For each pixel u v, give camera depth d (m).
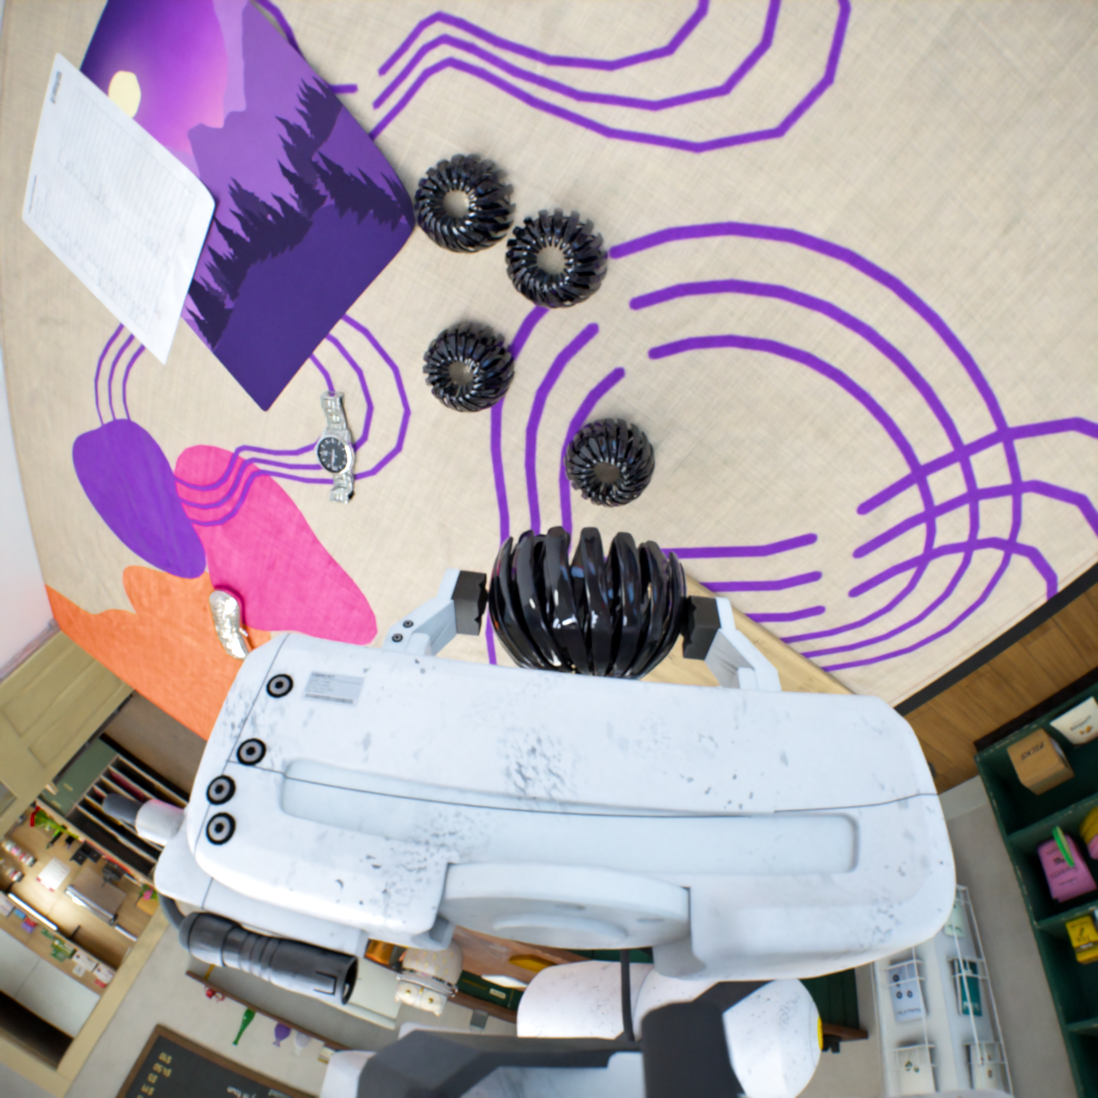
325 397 0.462
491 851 0.106
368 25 0.283
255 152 0.352
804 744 0.126
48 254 0.444
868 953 0.083
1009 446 0.343
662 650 0.175
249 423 0.515
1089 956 0.859
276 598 0.669
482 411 0.449
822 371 0.359
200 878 0.102
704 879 0.100
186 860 0.105
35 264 0.455
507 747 0.124
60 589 0.877
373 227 0.374
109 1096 1.369
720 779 0.119
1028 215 0.252
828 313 0.335
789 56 0.247
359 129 0.318
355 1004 2.003
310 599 0.650
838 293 0.325
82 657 2.097
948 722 1.588
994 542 0.390
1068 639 1.280
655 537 0.478
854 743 0.125
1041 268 0.267
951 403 0.341
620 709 0.134
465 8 0.269
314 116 0.326
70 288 0.465
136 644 0.891
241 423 0.517
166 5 0.282
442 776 0.117
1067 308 0.274
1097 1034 0.790
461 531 0.527
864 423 0.371
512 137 0.318
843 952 0.081
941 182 0.262
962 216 0.269
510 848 0.107
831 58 0.240
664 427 0.418
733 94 0.270
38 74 0.324
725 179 0.303
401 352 0.433
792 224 0.308
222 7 0.280
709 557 0.476
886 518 0.409
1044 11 0.179
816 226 0.304
